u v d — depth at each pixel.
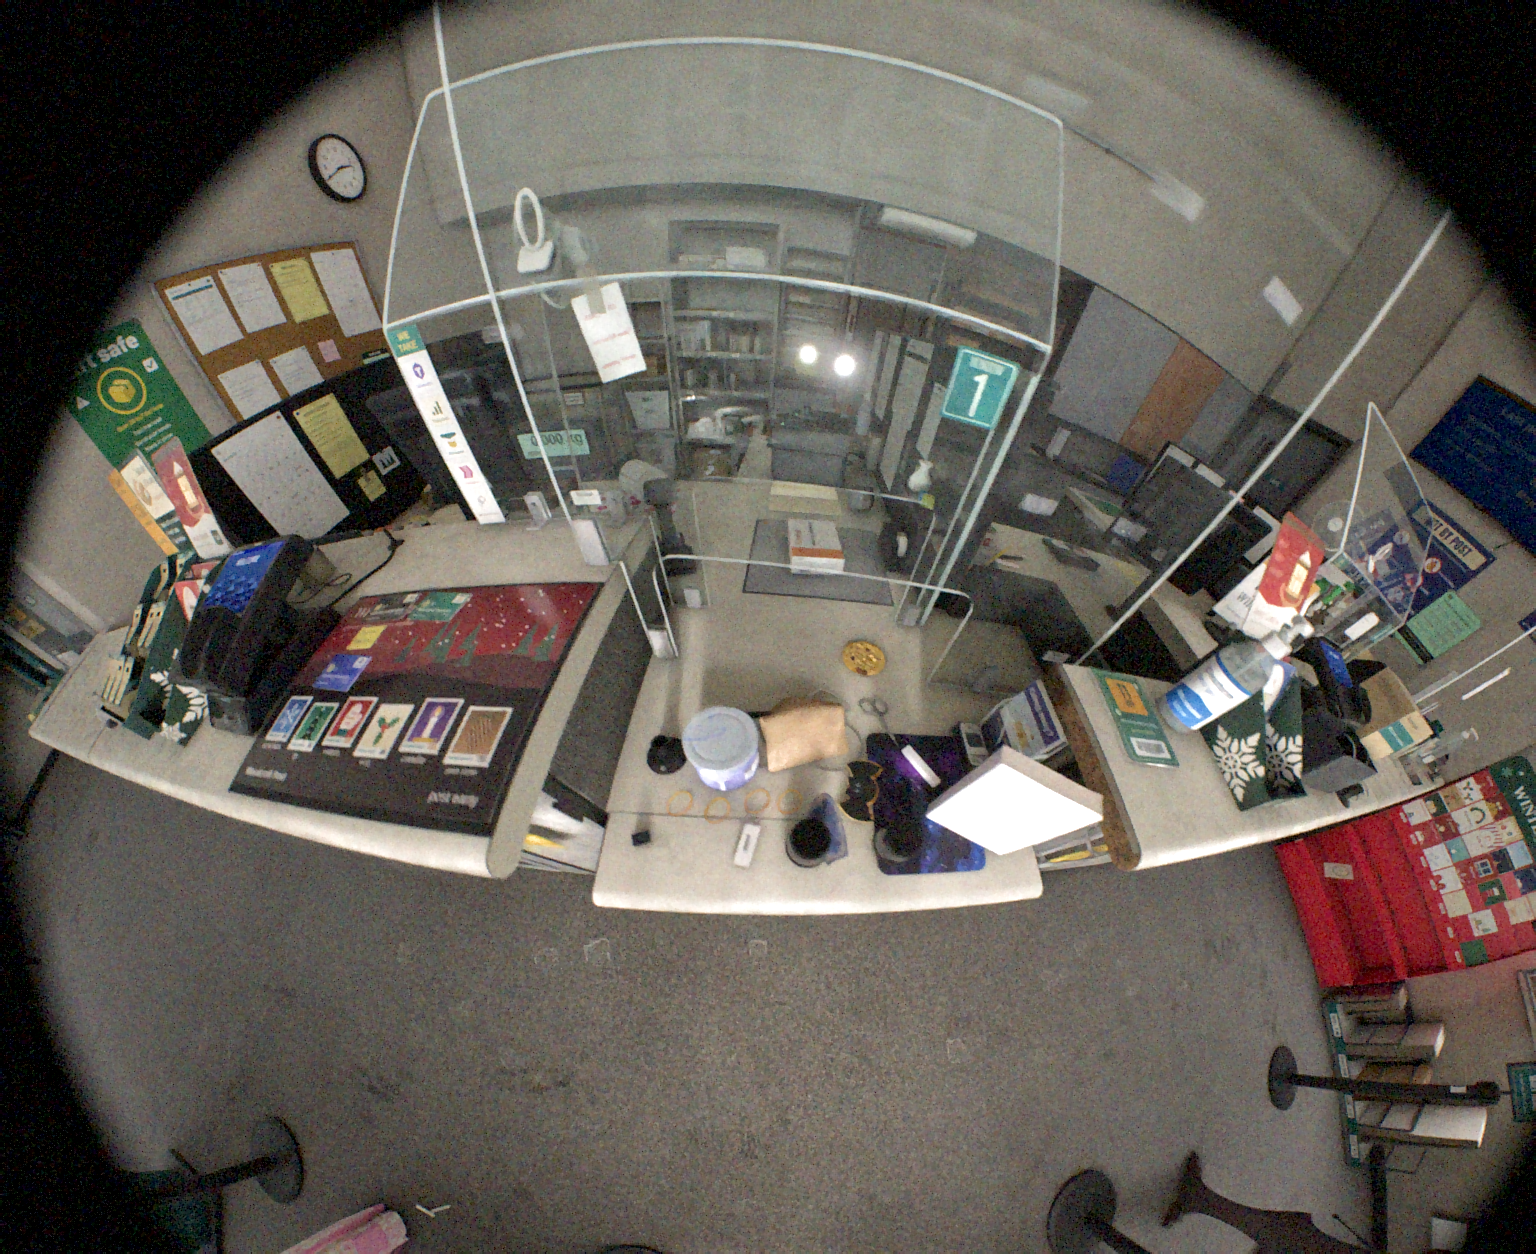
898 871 0.430
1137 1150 0.763
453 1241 0.408
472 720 0.266
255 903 0.709
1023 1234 0.633
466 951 0.912
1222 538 0.591
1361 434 0.877
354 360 0.765
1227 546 0.595
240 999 0.508
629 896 0.375
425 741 0.247
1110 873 1.379
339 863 0.920
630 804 0.432
